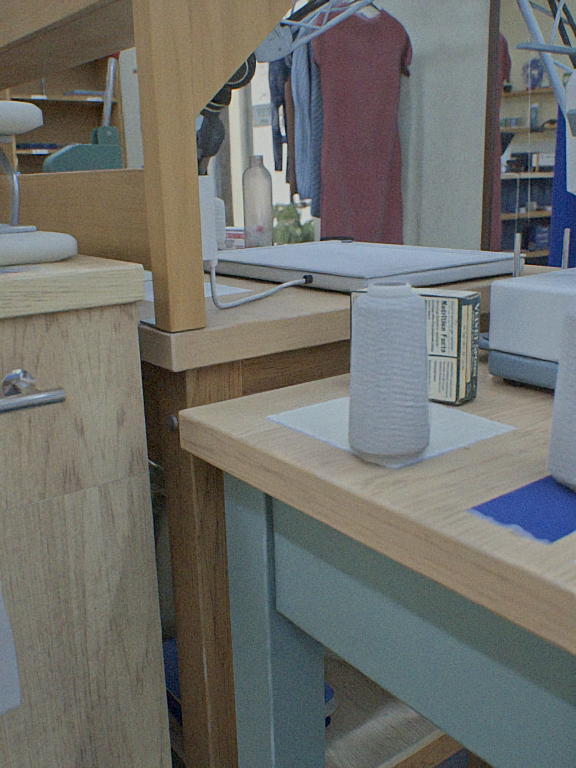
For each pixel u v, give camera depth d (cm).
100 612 67.0
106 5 71.4
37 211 90.0
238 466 57.7
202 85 62.5
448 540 41.2
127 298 61.8
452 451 53.0
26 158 509.8
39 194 88.5
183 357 65.9
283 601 62.3
